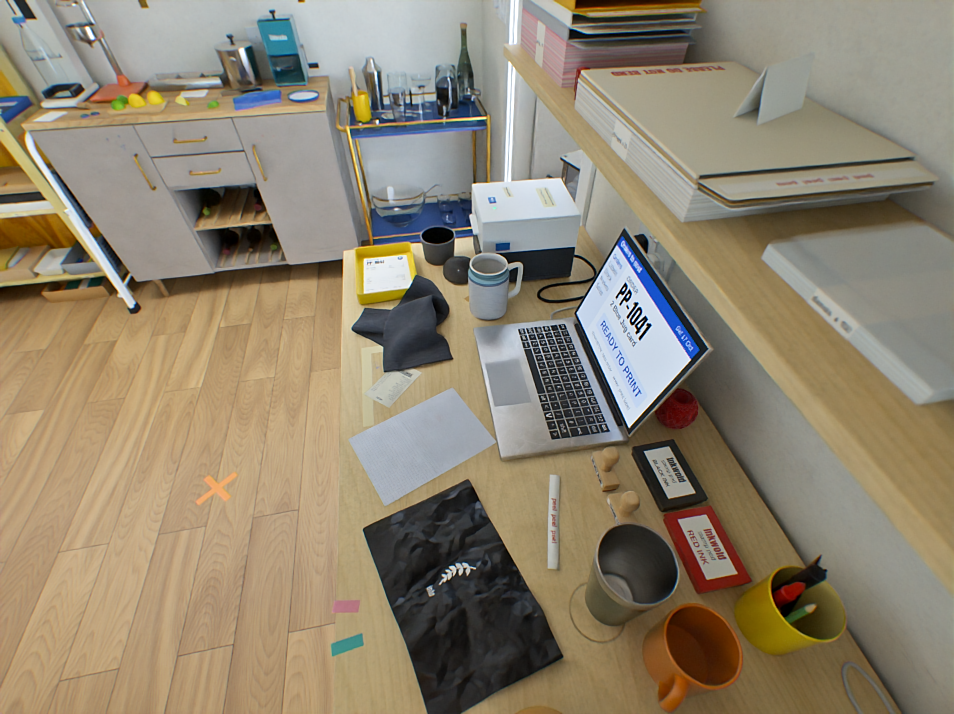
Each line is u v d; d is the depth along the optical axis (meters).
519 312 0.982
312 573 1.477
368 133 1.975
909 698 0.524
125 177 1.919
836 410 0.281
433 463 0.730
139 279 2.273
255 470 1.731
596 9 0.631
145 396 1.976
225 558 1.509
